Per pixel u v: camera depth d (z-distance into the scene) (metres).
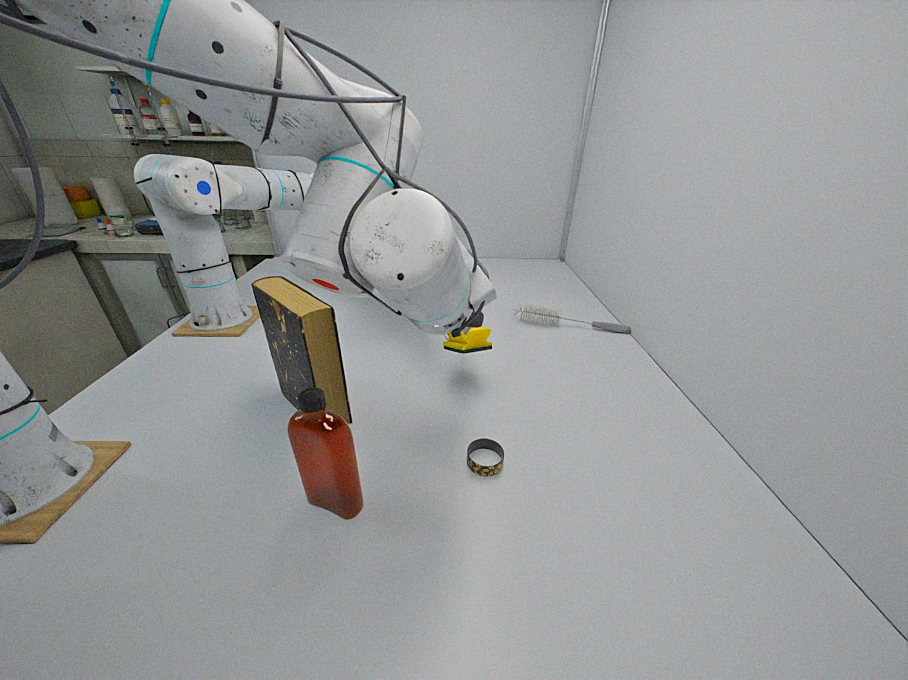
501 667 0.394
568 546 0.510
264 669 0.388
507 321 1.109
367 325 1.068
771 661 0.403
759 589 0.467
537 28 1.248
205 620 0.425
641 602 0.451
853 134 0.482
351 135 0.362
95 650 0.399
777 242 0.591
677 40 0.851
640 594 0.459
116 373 0.845
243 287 1.300
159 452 0.641
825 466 0.514
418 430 0.700
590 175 1.354
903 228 0.429
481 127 1.396
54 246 1.669
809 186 0.540
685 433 0.708
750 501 0.579
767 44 0.613
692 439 0.694
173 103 2.009
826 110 0.517
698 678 0.389
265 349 0.943
